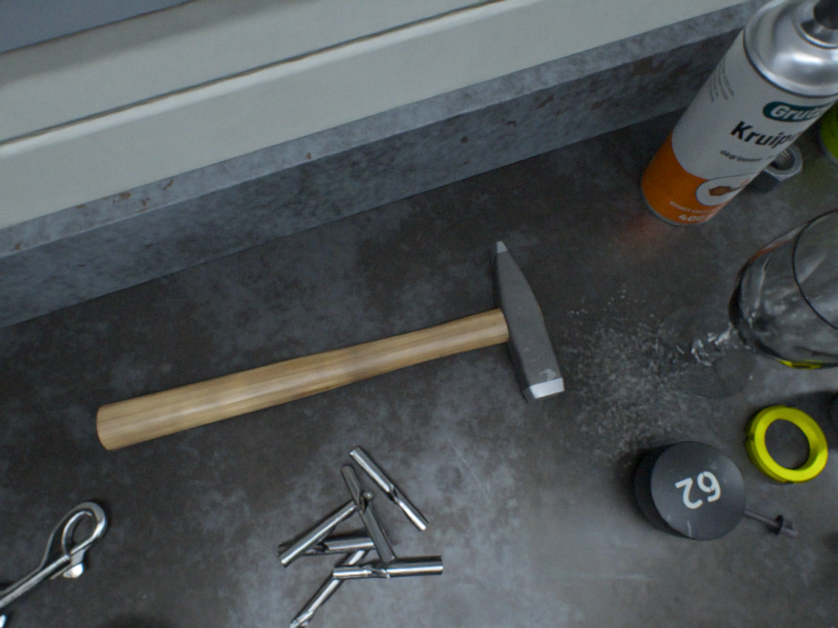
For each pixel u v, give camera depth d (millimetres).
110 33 263
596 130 469
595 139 479
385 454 402
